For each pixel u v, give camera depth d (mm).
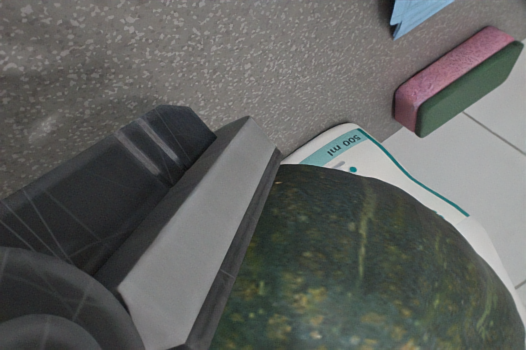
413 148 426
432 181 412
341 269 52
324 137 321
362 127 367
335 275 51
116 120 191
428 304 52
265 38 203
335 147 316
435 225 64
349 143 317
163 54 176
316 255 52
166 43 172
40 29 138
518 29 389
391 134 427
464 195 400
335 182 64
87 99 172
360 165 308
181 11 163
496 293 62
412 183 302
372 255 54
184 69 189
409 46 294
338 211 57
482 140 410
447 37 317
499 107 415
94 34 150
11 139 167
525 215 380
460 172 407
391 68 306
